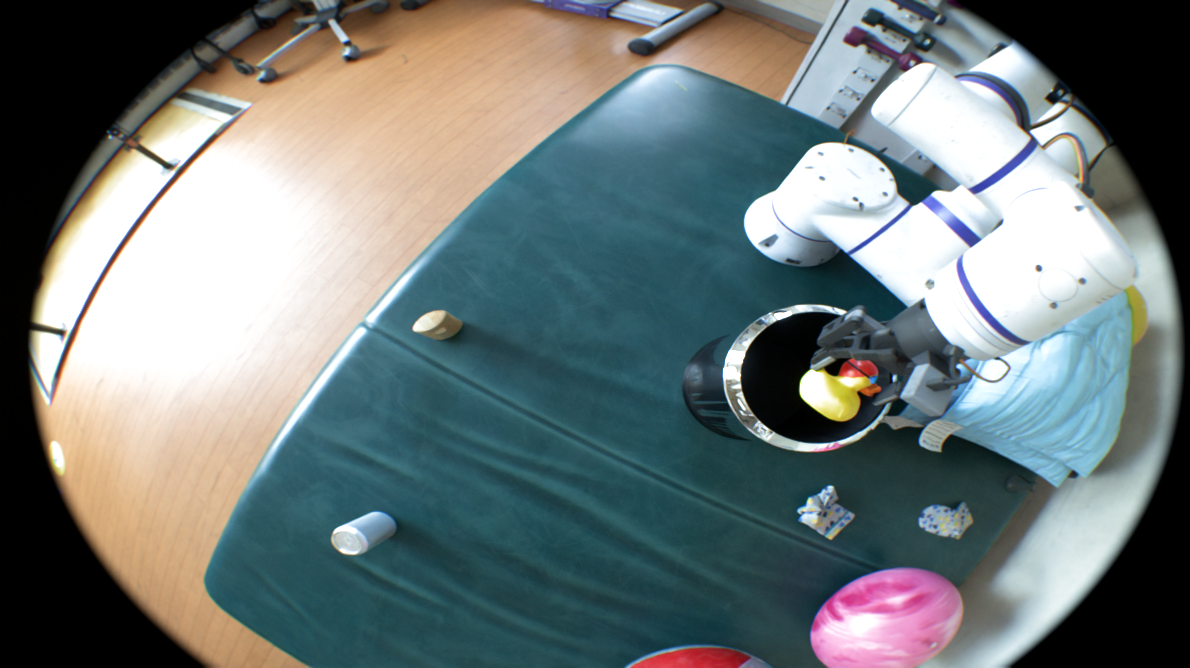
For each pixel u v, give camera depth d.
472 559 0.832
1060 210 0.196
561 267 0.917
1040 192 0.247
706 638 0.808
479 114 1.531
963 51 0.675
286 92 1.573
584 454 0.866
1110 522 0.650
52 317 1.358
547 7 1.655
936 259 0.639
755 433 0.595
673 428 0.875
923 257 0.649
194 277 1.429
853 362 0.471
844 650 0.592
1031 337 0.265
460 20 1.640
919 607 0.580
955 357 0.310
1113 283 0.185
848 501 0.855
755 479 0.861
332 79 1.579
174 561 1.246
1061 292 0.218
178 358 1.381
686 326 0.905
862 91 1.041
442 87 1.557
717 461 0.866
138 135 1.520
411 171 1.491
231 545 0.813
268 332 1.401
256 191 1.484
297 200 1.476
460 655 0.791
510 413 0.876
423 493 0.851
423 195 1.476
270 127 1.537
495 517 0.845
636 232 0.930
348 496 0.845
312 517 0.835
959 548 0.835
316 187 1.483
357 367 0.883
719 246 0.930
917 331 0.348
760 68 1.594
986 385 0.603
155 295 1.417
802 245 0.847
